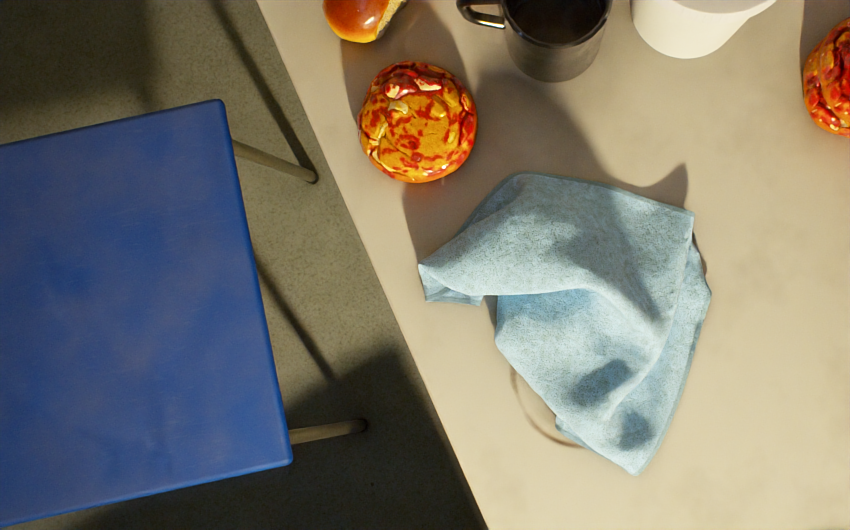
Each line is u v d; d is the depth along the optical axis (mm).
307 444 1504
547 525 755
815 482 756
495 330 754
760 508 754
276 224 1534
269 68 1555
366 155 781
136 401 1056
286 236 1532
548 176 774
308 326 1519
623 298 726
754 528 753
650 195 776
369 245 774
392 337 1517
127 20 1564
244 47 1559
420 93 758
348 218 1534
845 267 770
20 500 1047
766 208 775
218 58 1557
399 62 769
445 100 759
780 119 781
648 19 731
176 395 1056
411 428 1505
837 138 779
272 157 1329
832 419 760
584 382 747
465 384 764
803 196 775
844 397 761
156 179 1077
